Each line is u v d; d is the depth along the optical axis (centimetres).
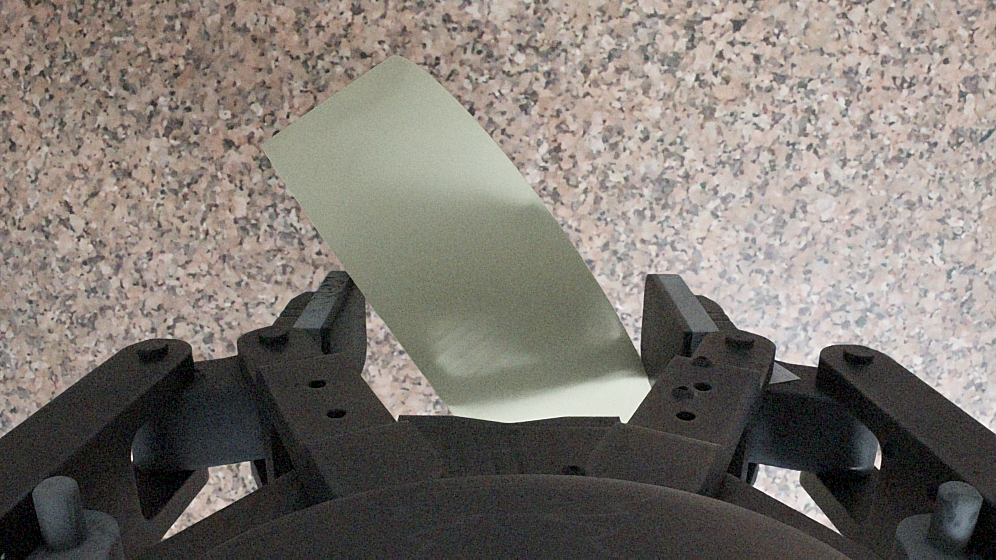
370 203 15.1
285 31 30.4
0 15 30.8
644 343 17.4
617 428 8.7
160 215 31.7
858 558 7.8
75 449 9.4
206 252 31.9
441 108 15.7
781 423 12.6
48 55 31.0
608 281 31.3
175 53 30.7
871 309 30.9
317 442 8.3
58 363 32.9
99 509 9.9
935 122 29.8
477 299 14.8
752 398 10.6
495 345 14.9
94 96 31.1
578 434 10.3
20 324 32.7
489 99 30.5
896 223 30.4
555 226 15.0
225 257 31.9
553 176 30.8
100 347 32.7
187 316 32.3
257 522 8.3
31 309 32.6
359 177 15.3
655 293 16.2
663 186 30.6
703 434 9.1
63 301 32.5
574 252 15.1
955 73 29.4
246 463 33.1
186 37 30.6
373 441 8.4
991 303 30.7
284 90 30.8
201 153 31.3
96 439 9.8
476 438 10.1
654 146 30.4
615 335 15.8
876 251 30.6
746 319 31.2
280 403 9.7
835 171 30.2
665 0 29.6
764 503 8.8
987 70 29.4
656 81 30.1
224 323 32.3
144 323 32.4
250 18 30.4
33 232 32.1
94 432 9.8
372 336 32.1
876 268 30.7
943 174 30.0
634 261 31.1
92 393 10.9
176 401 12.1
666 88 30.1
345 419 9.3
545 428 10.4
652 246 31.0
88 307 32.5
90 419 10.2
